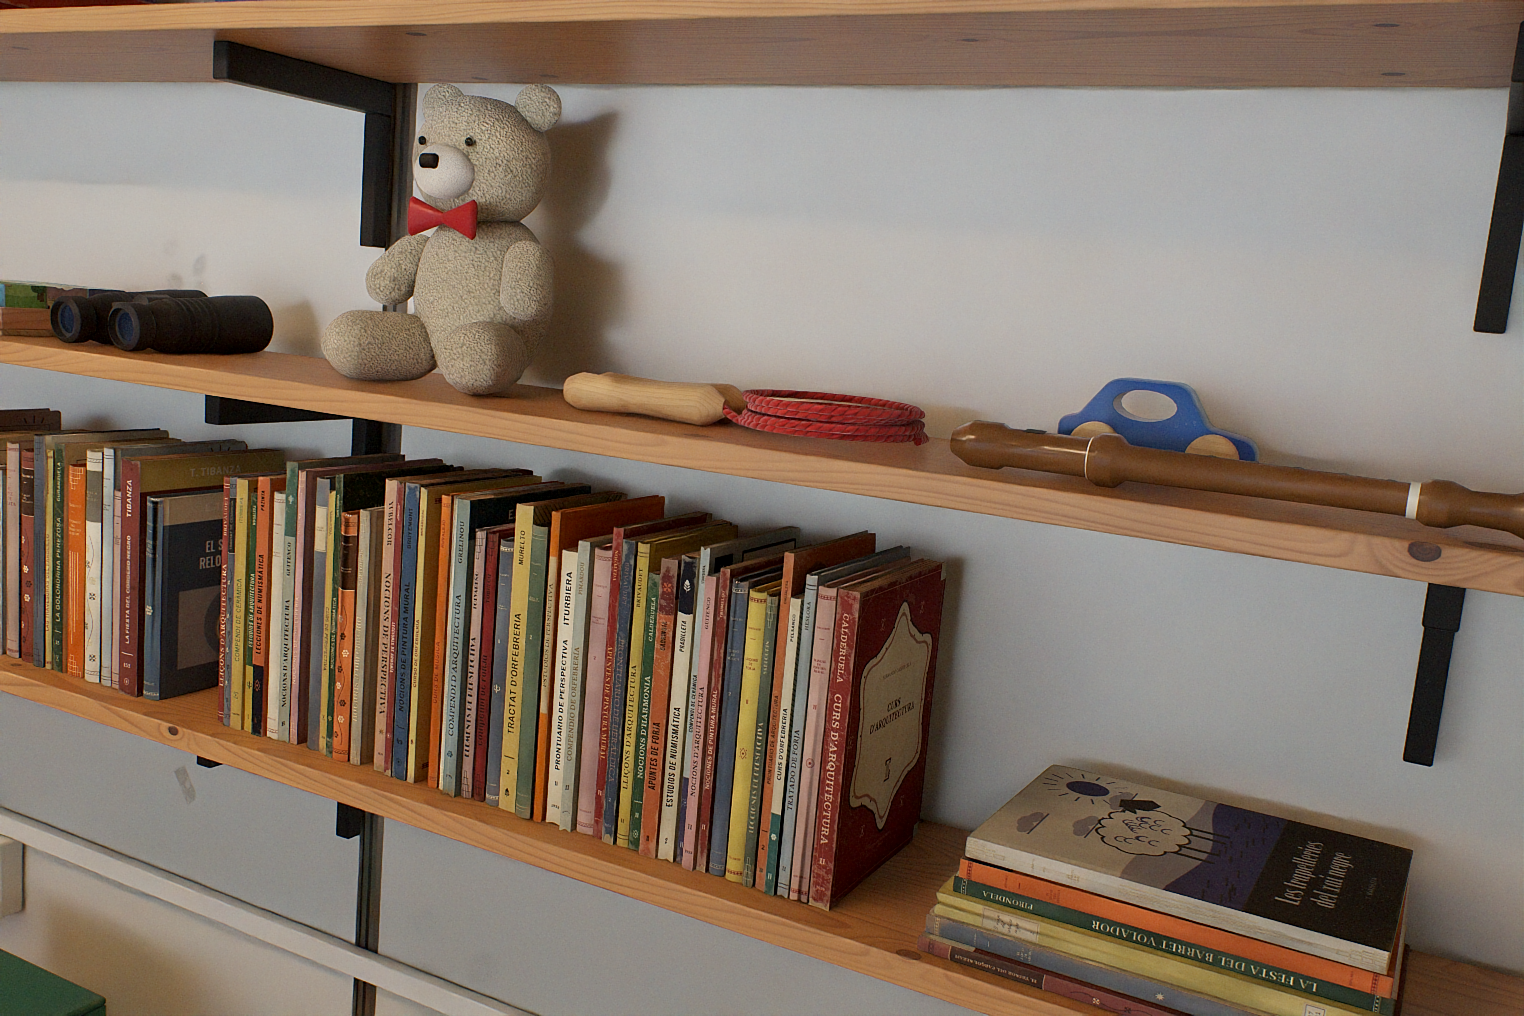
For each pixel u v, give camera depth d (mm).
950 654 1059
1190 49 807
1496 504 698
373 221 1254
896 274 1050
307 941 1403
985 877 828
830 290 1078
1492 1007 837
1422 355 885
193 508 1193
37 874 1638
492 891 1302
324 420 1347
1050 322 998
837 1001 1136
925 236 1036
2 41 1199
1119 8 723
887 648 915
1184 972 773
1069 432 884
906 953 841
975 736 1056
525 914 1286
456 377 1019
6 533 1269
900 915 893
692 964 1201
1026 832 850
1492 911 897
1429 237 877
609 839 966
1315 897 787
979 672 1049
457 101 1064
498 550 998
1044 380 1004
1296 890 795
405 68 1152
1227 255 936
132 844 1549
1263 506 771
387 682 1056
